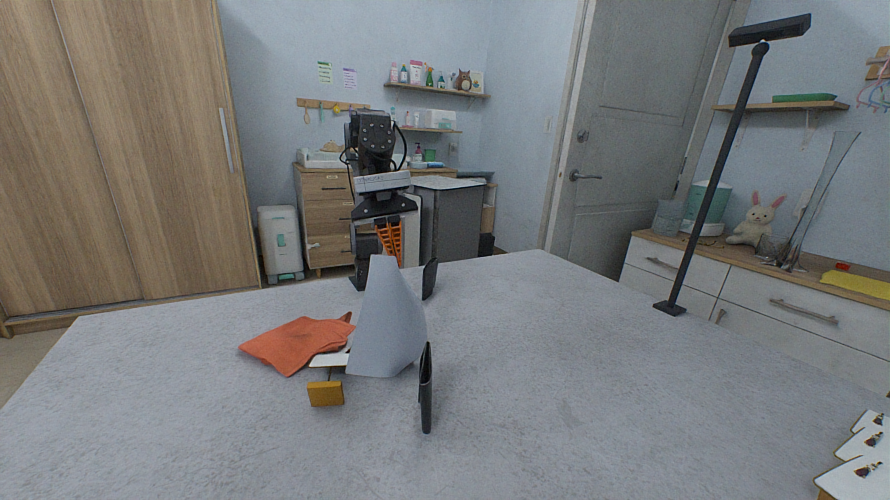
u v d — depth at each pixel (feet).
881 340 3.271
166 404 1.712
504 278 3.500
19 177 5.264
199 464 1.424
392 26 8.816
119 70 5.294
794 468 1.573
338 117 8.972
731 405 1.940
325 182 7.879
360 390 1.882
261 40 7.655
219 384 1.862
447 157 10.911
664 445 1.652
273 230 8.045
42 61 4.966
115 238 6.079
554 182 8.648
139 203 5.983
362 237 2.940
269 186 8.774
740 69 5.142
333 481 1.389
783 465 1.585
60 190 5.530
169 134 5.846
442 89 9.433
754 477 1.517
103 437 1.517
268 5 7.499
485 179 11.228
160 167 5.945
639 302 3.149
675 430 1.744
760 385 2.122
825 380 2.208
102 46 5.122
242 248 7.031
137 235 6.129
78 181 5.593
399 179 1.754
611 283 3.541
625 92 4.714
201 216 6.491
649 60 4.715
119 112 5.459
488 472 1.466
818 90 4.474
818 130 4.521
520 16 8.914
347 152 2.844
